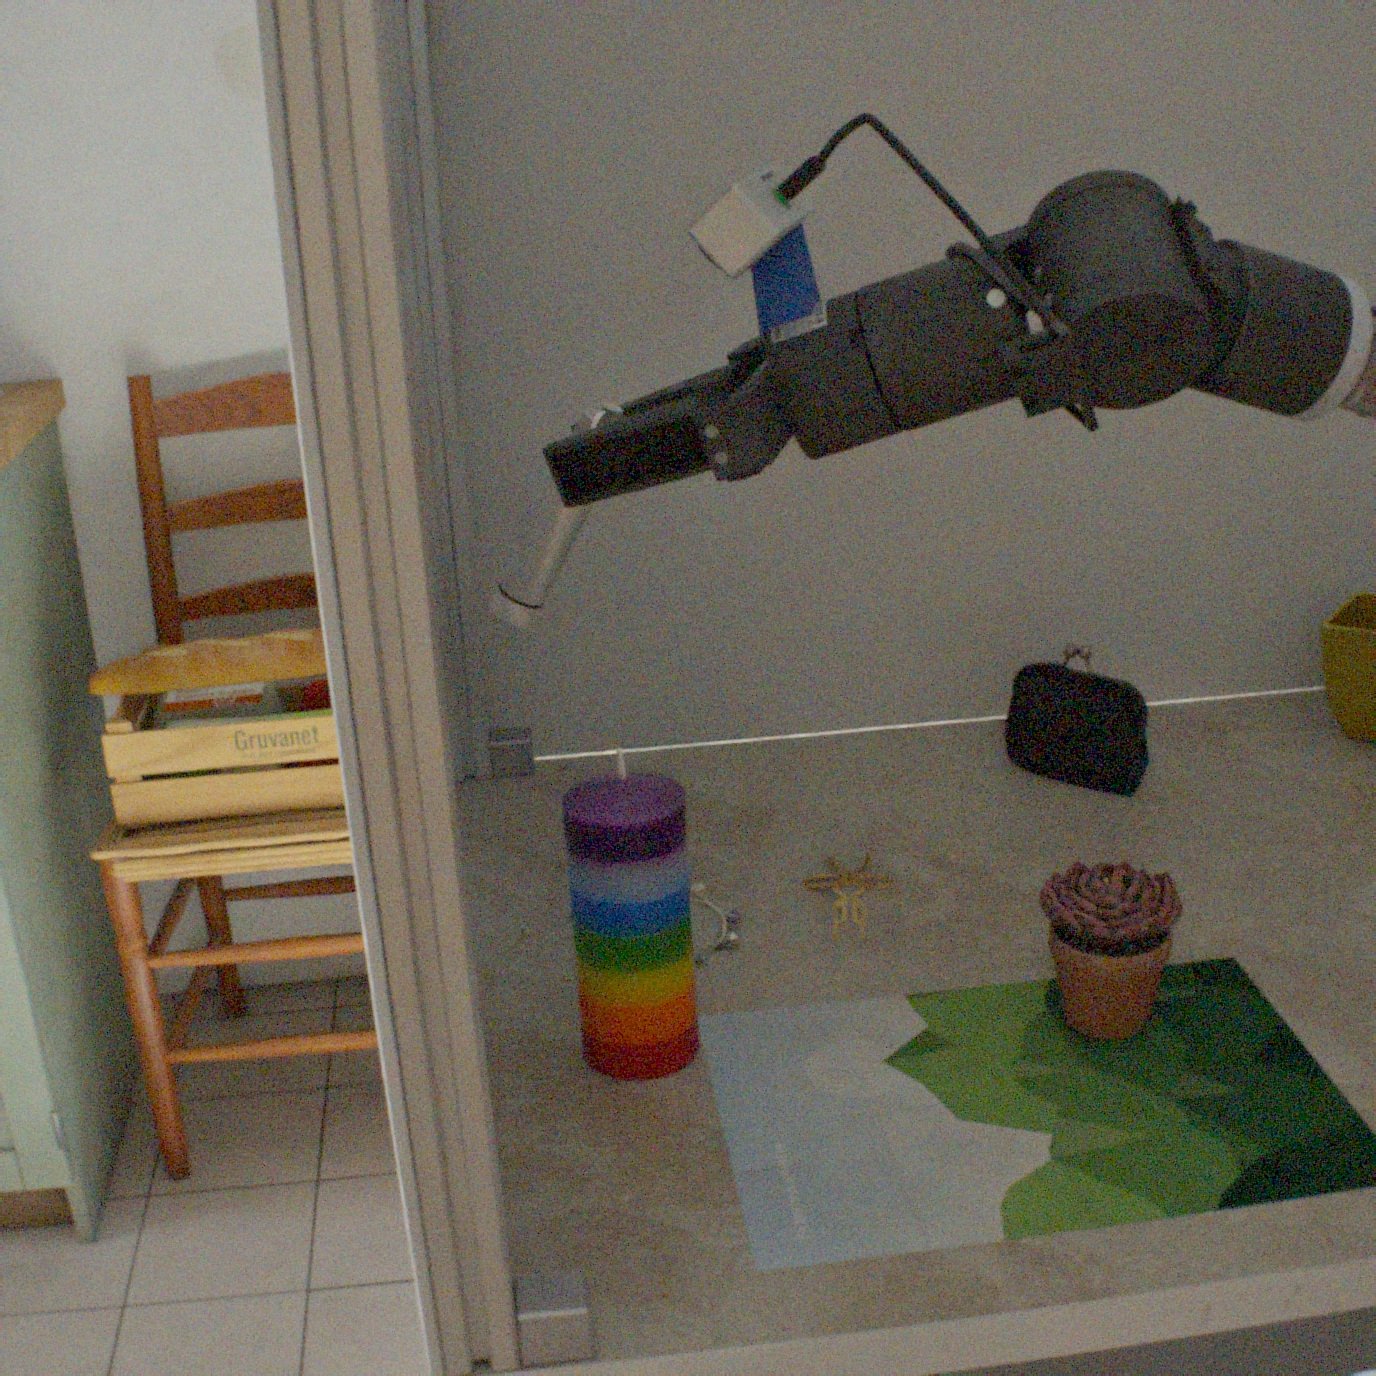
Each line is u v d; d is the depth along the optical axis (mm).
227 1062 2330
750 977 974
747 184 632
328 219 527
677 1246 761
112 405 2204
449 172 1120
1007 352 627
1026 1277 731
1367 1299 737
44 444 2110
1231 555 1286
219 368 2207
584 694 1258
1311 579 1301
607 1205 790
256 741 1938
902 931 1015
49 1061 1881
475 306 1152
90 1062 2055
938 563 1258
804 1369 708
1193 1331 729
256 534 2289
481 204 1130
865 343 653
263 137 2116
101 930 2183
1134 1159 803
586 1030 889
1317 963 958
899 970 974
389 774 593
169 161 2109
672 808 844
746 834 1142
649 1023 872
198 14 2054
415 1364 1779
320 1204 2037
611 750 1276
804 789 1204
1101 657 1301
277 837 1939
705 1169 812
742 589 1246
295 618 2336
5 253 2118
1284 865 1068
